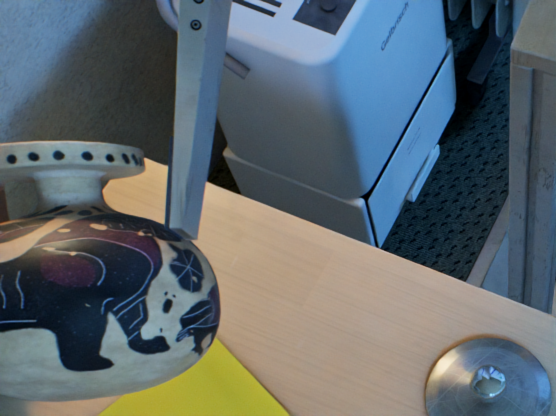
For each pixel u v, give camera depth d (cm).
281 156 135.0
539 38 67.5
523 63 68.2
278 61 115.6
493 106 171.1
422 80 143.3
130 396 52.6
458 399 52.0
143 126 145.5
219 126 162.2
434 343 54.2
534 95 72.0
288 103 122.5
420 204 163.0
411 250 159.5
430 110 151.1
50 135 128.2
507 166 166.2
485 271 157.5
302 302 55.2
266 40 114.5
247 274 55.9
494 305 55.2
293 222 57.3
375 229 146.9
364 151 131.9
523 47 67.2
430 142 156.7
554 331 54.5
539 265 92.9
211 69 35.4
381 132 135.3
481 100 170.4
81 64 128.9
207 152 35.8
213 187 58.2
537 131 75.6
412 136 147.4
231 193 58.0
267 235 56.9
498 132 168.9
